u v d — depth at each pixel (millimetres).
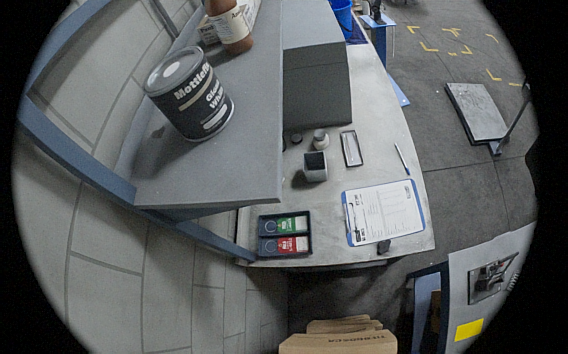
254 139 366
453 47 2349
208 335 599
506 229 1246
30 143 206
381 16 1551
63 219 266
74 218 291
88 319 245
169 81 304
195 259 645
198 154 383
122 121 436
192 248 642
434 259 1416
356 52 1344
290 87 924
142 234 462
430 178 1721
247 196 323
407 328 1223
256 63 463
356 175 974
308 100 985
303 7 917
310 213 941
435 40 2485
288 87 924
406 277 1429
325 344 631
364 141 1038
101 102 373
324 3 901
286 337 1420
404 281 1419
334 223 905
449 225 1492
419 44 2503
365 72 1240
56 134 219
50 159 251
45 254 207
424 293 1173
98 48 343
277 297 1354
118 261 373
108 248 357
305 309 1524
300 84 908
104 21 340
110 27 364
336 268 1470
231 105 405
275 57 457
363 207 899
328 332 991
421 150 1857
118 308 329
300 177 1038
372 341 592
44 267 196
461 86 1931
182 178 368
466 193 1549
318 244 883
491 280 557
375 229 844
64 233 261
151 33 515
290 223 946
